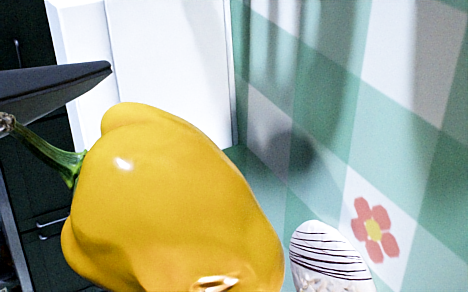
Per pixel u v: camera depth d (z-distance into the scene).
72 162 0.119
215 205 0.108
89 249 0.106
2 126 0.105
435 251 0.310
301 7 0.357
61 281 2.404
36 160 2.060
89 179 0.106
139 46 0.412
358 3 0.310
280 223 0.464
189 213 0.105
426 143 0.293
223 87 0.461
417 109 0.292
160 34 0.417
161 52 0.423
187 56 0.435
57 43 0.414
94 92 0.417
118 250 0.104
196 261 0.105
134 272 0.105
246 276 0.110
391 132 0.315
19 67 1.857
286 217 0.452
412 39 0.282
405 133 0.305
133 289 0.108
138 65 0.417
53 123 2.014
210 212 0.107
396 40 0.292
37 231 2.209
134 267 0.104
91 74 0.123
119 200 0.103
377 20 0.301
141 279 0.105
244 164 0.493
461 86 0.264
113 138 0.109
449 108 0.274
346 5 0.319
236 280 0.110
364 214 0.358
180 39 0.426
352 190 0.362
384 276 0.357
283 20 0.379
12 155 1.996
